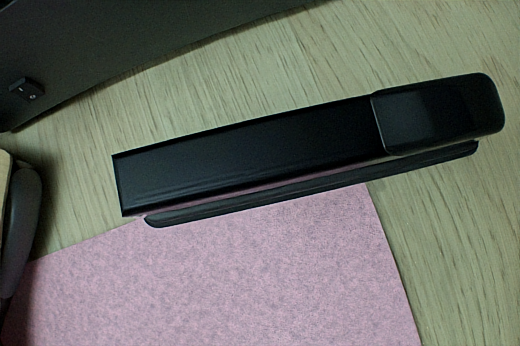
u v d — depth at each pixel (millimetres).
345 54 221
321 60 223
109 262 222
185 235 219
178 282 217
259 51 227
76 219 231
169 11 178
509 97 208
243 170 158
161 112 230
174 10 179
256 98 225
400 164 199
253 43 228
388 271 205
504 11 212
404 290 206
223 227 217
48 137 238
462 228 205
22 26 139
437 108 154
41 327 224
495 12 213
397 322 201
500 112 153
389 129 155
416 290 205
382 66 218
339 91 220
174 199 159
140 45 201
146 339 216
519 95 207
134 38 191
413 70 216
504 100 208
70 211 232
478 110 152
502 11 212
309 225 212
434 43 216
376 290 205
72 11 147
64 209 232
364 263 207
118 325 219
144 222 222
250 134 160
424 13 218
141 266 220
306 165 157
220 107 227
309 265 210
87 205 231
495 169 205
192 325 214
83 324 221
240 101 226
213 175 159
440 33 216
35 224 219
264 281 212
